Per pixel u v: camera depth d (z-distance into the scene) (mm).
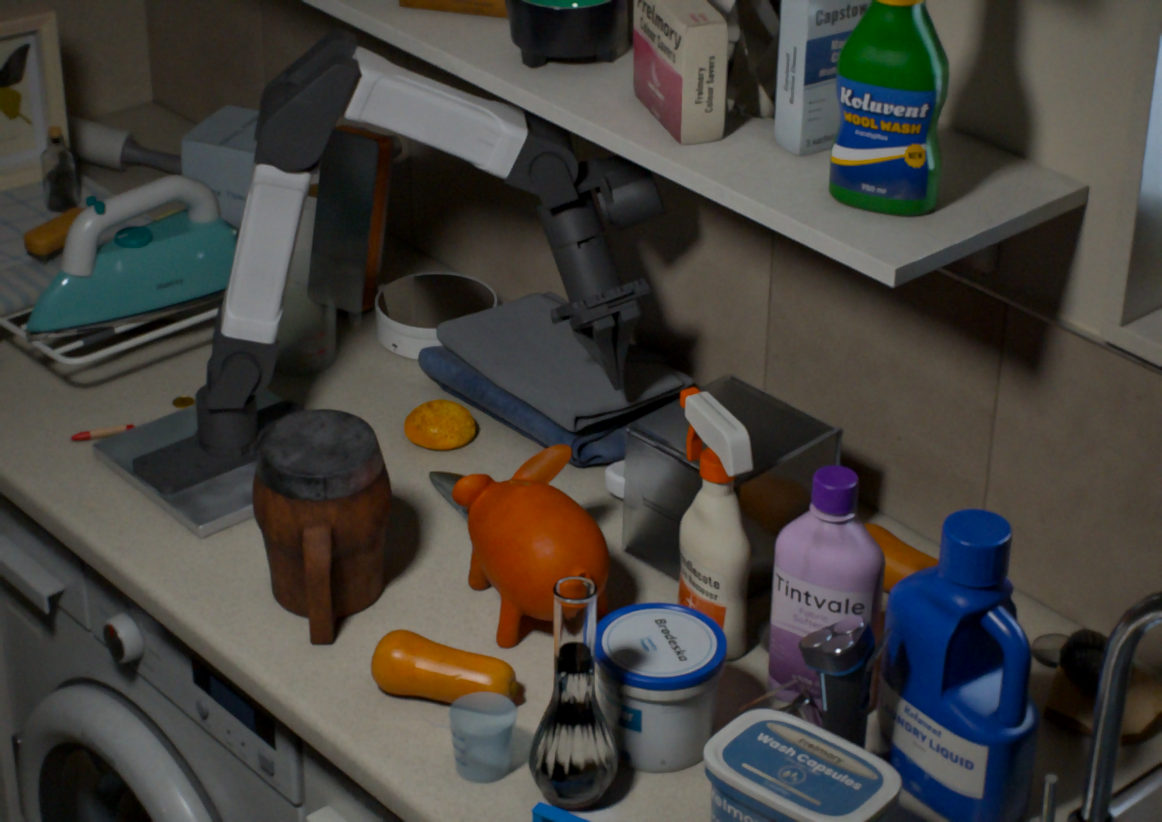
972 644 2060
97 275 2677
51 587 2640
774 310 2555
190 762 2554
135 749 2571
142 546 2466
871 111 2087
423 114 2402
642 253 2691
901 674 2102
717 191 2184
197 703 2474
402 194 3015
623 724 2152
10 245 2848
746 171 2203
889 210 2123
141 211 2689
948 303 2358
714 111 2240
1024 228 2146
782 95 2222
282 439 2309
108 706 2619
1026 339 2295
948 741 2077
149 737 2580
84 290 2673
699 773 2170
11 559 2684
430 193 2967
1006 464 2369
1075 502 2316
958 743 2069
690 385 2681
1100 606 2336
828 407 2540
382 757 2184
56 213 2921
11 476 2582
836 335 2495
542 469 2386
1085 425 2274
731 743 2056
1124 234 2160
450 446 2620
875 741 2175
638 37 2308
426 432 2616
